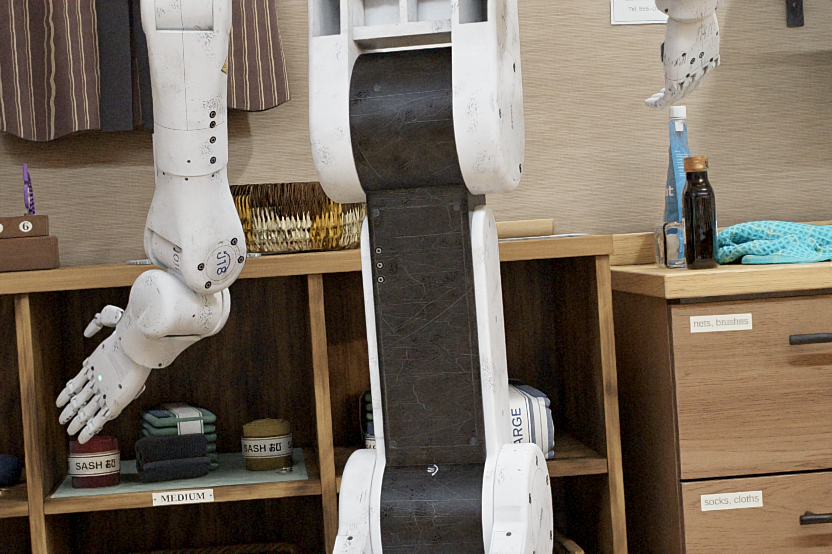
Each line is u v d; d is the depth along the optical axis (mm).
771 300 2434
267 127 2869
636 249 2890
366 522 2075
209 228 2226
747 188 2924
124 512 2847
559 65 2899
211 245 2234
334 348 2864
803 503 2443
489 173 2037
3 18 2762
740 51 2919
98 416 2403
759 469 2438
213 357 2851
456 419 2081
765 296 2452
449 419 2083
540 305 2885
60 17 2748
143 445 2537
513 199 2898
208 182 2209
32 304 2480
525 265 2882
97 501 2458
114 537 2847
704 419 2431
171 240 2240
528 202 2900
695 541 2434
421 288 2078
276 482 2480
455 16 2032
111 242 2856
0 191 2842
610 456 2503
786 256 2495
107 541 2846
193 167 2192
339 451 2778
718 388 2431
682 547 2452
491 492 2052
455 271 2068
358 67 2067
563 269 2762
